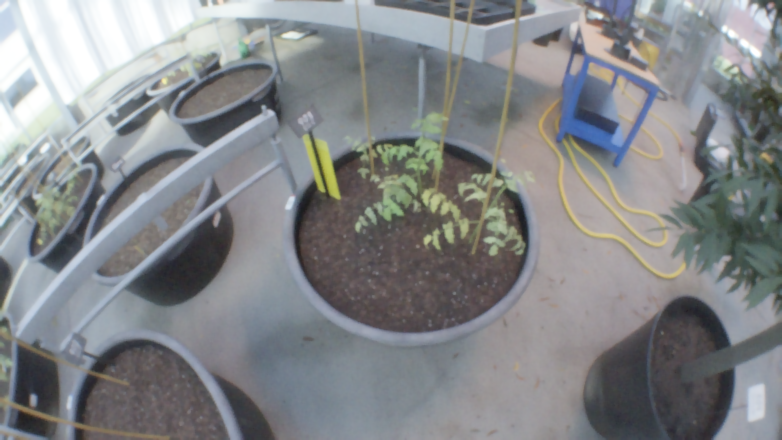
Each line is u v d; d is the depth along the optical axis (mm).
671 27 2777
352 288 799
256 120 836
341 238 907
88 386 537
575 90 1343
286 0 1533
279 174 1573
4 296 968
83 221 1084
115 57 2333
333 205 988
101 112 1307
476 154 1056
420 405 855
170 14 2599
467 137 1692
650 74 1072
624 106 2027
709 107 1295
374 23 1105
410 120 1821
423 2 1079
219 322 1054
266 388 896
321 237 908
